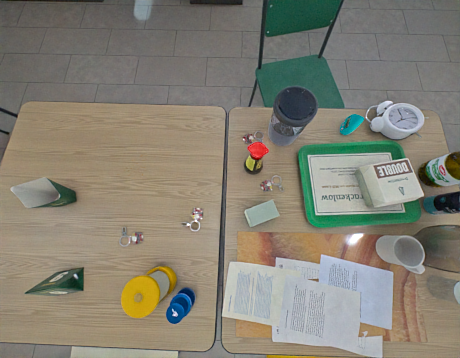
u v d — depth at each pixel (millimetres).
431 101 1567
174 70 1657
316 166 642
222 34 1753
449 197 533
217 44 1725
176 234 593
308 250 578
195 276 563
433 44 1712
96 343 523
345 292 545
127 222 603
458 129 1503
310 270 564
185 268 569
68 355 1148
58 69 1666
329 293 545
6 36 1761
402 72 1639
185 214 608
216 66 1665
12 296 553
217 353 1146
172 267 570
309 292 546
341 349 517
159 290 432
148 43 1732
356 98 1578
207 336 526
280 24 912
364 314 529
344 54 1689
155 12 1824
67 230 598
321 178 631
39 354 1150
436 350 515
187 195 623
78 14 1823
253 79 1629
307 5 868
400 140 667
